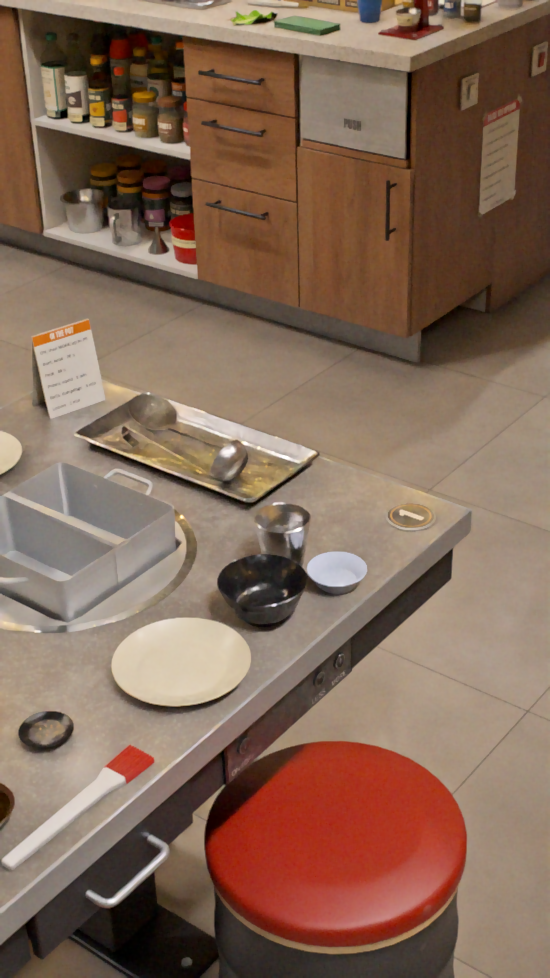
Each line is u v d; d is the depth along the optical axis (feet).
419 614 9.915
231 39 12.675
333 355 13.523
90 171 15.848
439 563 6.579
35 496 6.588
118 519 6.581
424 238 12.721
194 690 5.453
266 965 6.009
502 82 13.012
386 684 9.264
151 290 15.002
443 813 6.229
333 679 6.032
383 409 12.552
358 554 6.268
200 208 13.915
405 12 12.266
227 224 13.785
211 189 13.713
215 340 13.887
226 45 12.824
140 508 6.445
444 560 6.614
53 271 15.534
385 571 6.149
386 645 9.622
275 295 13.804
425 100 12.022
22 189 15.443
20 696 5.487
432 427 12.243
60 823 4.844
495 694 9.146
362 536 6.393
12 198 15.614
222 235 13.891
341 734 8.855
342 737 8.831
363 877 5.889
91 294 14.955
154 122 14.134
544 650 9.526
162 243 14.840
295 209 13.168
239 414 12.548
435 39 12.058
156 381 13.153
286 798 6.301
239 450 6.685
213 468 6.681
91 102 14.403
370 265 12.909
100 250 15.103
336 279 13.233
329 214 12.944
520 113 13.481
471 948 7.388
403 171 12.229
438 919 6.015
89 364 7.507
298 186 13.025
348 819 6.176
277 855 6.009
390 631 6.375
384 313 13.055
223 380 13.132
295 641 5.738
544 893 7.695
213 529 6.478
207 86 13.175
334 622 5.841
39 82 14.831
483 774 8.509
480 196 13.321
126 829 5.002
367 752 6.582
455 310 14.341
